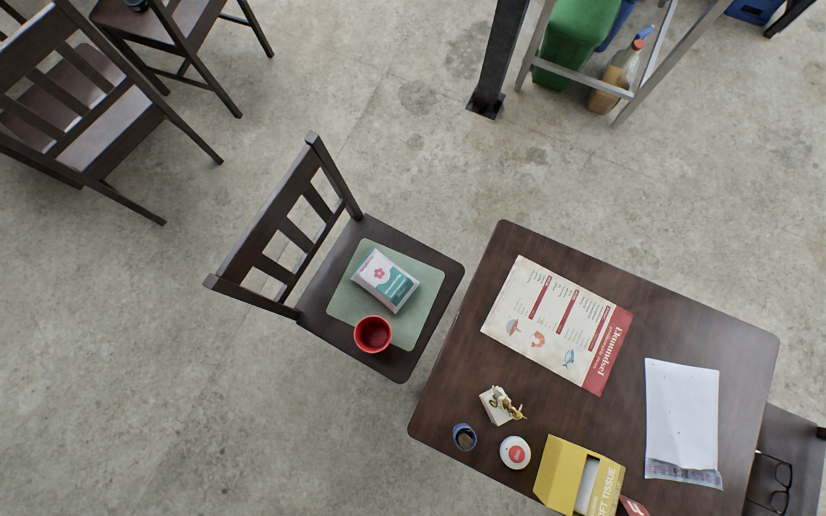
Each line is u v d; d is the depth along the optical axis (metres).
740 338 0.871
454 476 1.478
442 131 1.857
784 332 1.605
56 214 1.764
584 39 1.543
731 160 1.806
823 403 1.534
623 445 0.817
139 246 1.722
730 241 1.706
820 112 1.867
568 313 0.887
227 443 1.514
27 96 1.398
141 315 1.644
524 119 1.870
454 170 1.804
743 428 0.823
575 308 0.890
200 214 1.758
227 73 1.950
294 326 1.627
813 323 1.613
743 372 0.852
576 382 0.848
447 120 1.872
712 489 0.794
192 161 1.826
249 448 1.509
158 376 1.580
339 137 1.853
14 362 1.599
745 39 1.978
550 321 0.883
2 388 1.573
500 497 1.459
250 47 1.989
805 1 1.779
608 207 1.751
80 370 1.588
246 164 1.820
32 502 1.467
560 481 0.724
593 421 0.829
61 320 1.641
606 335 0.874
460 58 1.962
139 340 1.617
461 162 1.814
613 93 1.675
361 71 1.947
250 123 1.876
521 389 0.847
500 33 1.442
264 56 1.974
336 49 1.982
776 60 1.944
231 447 1.510
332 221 1.130
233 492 1.470
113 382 1.575
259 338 1.616
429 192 1.777
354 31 2.010
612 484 0.722
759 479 1.066
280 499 1.463
